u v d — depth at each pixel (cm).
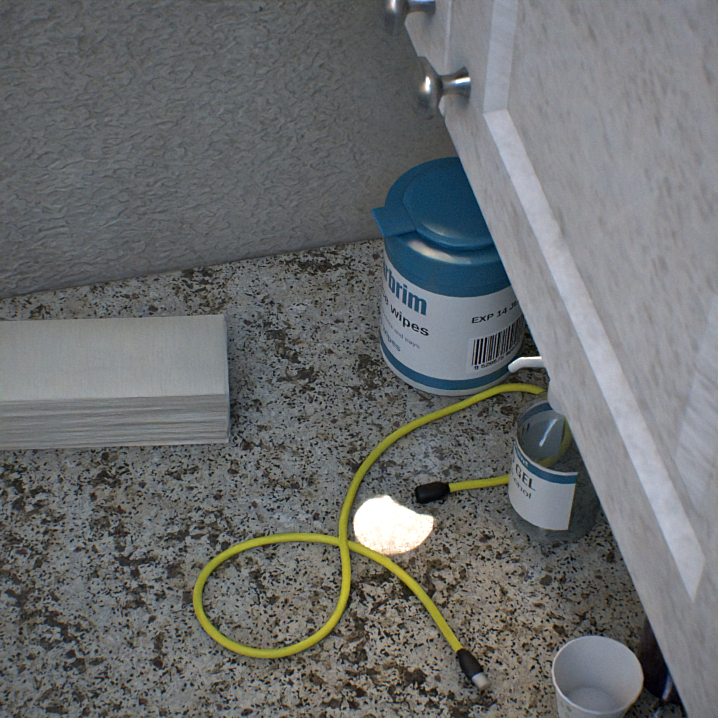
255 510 154.1
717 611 74.0
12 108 154.0
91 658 145.1
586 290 85.8
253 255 172.6
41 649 145.5
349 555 151.5
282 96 159.7
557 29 81.3
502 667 145.4
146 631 146.7
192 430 157.2
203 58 154.8
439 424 160.1
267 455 157.7
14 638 146.0
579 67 79.3
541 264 89.1
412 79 95.3
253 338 165.7
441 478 156.6
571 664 141.7
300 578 150.1
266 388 162.2
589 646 141.0
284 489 155.5
